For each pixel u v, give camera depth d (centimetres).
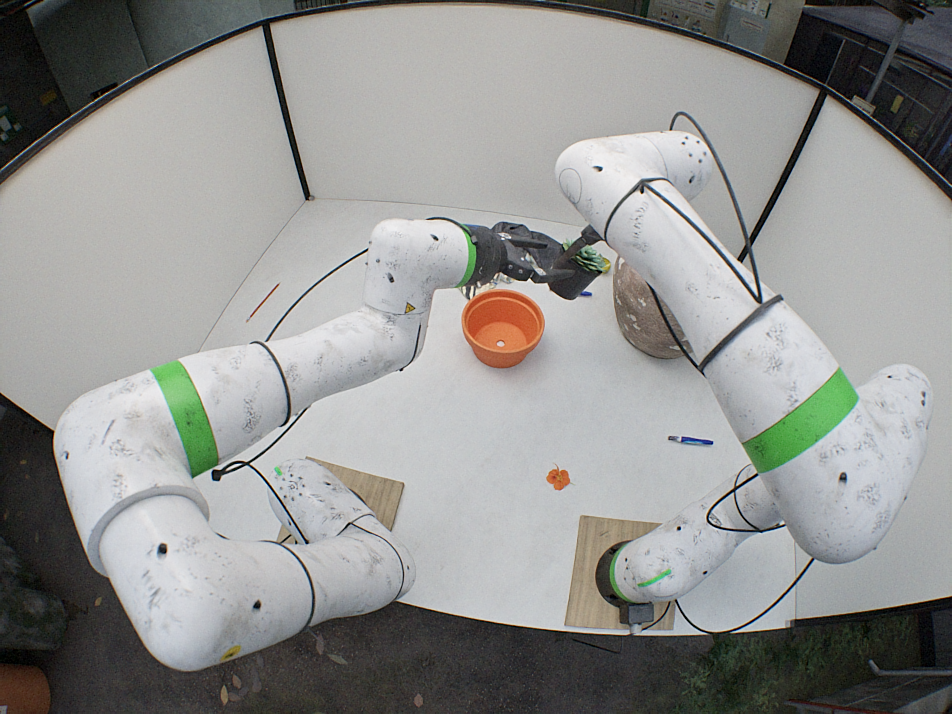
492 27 87.4
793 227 95.5
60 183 47.5
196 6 194.2
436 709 105.8
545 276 66.7
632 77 90.8
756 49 244.1
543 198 134.8
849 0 238.6
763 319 27.6
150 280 81.8
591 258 81.8
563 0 243.3
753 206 111.9
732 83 81.5
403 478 87.6
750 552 74.3
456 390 101.0
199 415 31.4
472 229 58.3
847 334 69.8
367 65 102.2
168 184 79.2
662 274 35.3
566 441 93.2
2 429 152.0
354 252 131.0
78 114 44.7
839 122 66.9
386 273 51.6
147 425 26.9
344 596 37.2
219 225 104.8
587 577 73.4
